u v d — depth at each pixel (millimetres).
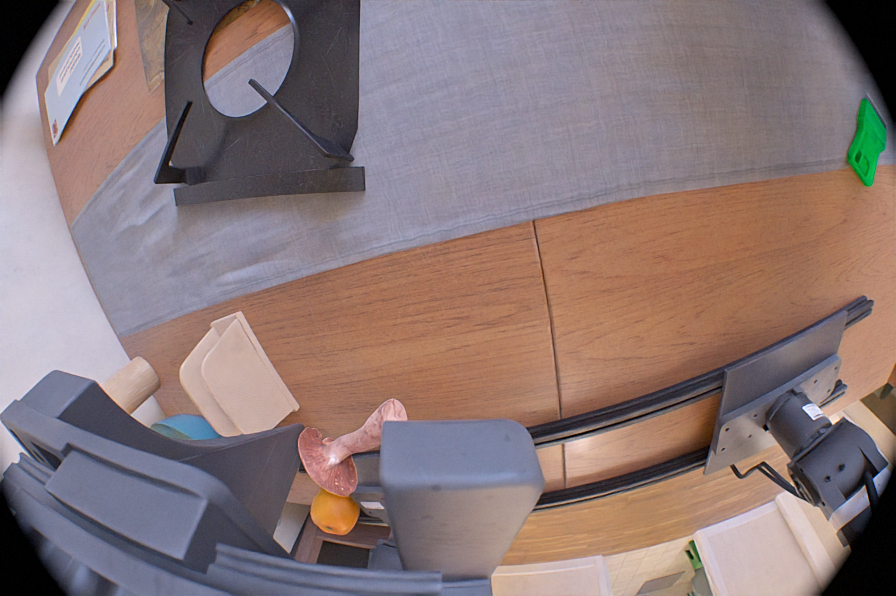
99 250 308
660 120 180
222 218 260
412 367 300
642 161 195
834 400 228
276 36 186
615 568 2022
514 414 309
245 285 288
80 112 221
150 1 164
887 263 160
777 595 871
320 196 240
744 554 1295
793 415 196
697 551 1651
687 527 1653
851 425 127
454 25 175
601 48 166
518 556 1950
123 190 261
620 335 257
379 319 282
